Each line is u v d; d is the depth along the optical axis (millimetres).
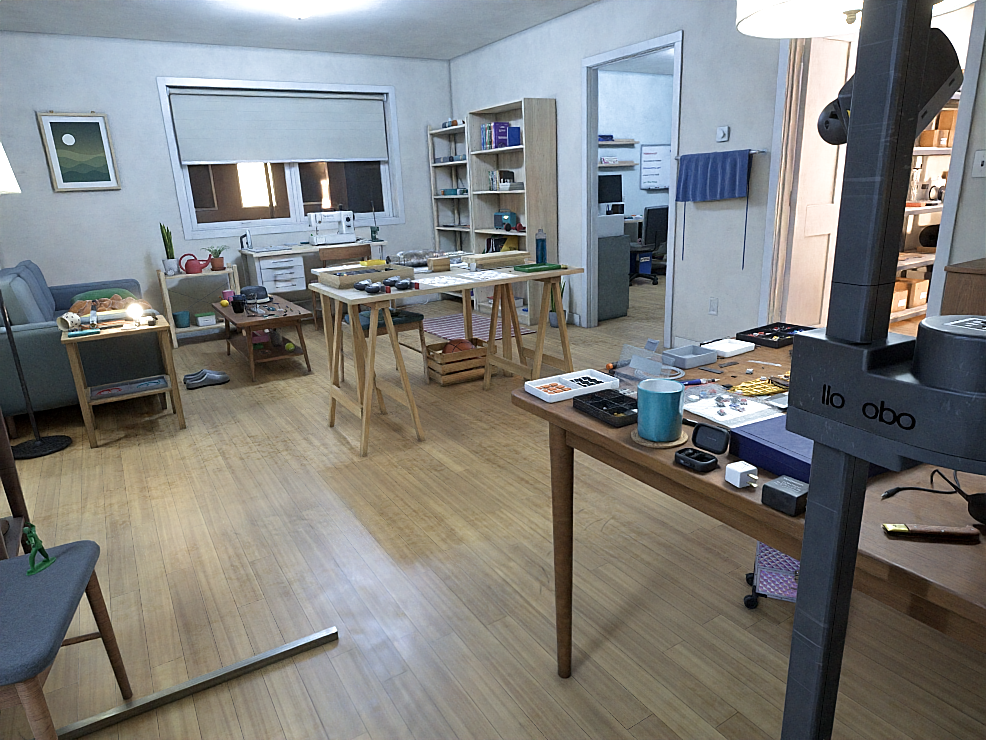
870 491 926
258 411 3674
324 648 1740
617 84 7643
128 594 2019
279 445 3162
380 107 6297
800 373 583
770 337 1752
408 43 5632
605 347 4720
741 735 1411
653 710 1488
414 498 2558
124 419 3644
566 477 1425
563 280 5537
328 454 3026
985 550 773
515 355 4615
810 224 3813
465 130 5868
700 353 1635
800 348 579
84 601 1994
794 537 866
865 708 1466
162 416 3665
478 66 6035
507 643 1727
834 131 658
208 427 3455
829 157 3788
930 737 1384
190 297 5679
